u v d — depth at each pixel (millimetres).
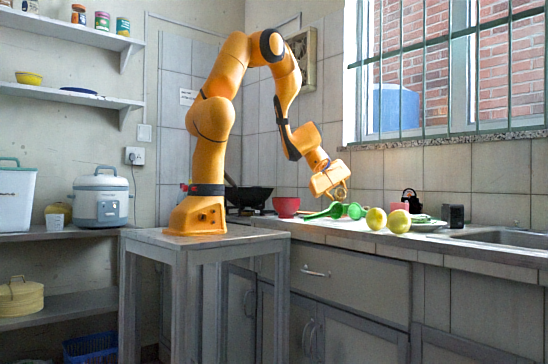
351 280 1174
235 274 1710
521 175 1328
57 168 1993
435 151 1577
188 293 1047
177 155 2403
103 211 1770
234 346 1705
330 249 1244
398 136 1839
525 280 792
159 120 2330
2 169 1586
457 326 938
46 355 1961
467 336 919
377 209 1140
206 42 2541
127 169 2218
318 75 2125
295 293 1384
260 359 1534
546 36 1289
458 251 901
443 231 1178
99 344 2121
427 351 982
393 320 1054
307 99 2193
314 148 1685
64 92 1827
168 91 2367
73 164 2040
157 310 2329
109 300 1899
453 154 1518
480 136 1422
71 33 1922
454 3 1635
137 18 2255
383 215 1133
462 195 1487
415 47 1686
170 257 1067
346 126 1990
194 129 1324
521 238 1198
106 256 2145
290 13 2338
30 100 1919
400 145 1688
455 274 944
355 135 2035
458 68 1616
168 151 2366
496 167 1392
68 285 2025
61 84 2005
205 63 2528
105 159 2142
